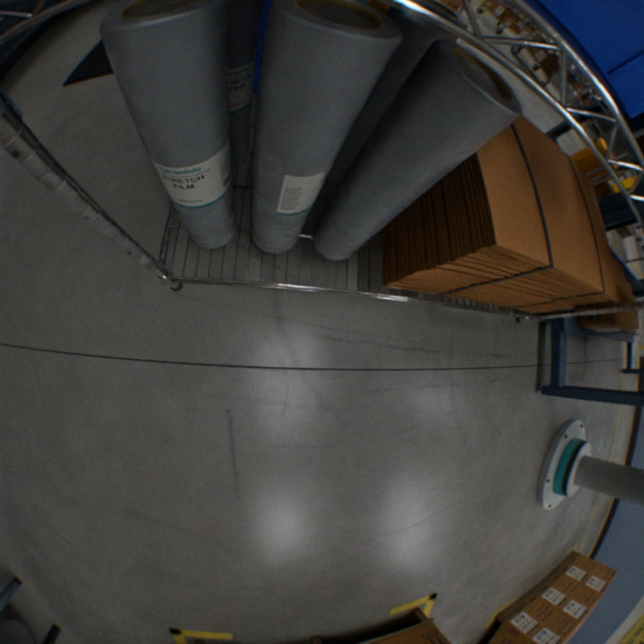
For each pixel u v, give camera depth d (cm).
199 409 59.4
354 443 68.7
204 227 40.3
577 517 113.2
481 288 53.2
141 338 56.7
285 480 63.5
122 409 54.2
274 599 59.1
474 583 81.2
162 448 56.2
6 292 44.1
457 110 15.3
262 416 63.2
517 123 36.1
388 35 10.7
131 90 12.2
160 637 45.1
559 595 77.9
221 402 60.9
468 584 80.0
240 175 64.7
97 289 53.8
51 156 11.4
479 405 80.8
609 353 123.0
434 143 19.7
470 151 19.9
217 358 61.3
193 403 59.2
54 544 40.7
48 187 13.1
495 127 15.6
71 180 15.1
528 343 89.9
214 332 61.5
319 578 63.5
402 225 51.6
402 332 74.0
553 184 37.0
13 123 5.9
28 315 46.9
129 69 10.0
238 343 62.8
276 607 58.9
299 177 27.2
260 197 33.8
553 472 89.6
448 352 78.0
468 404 79.4
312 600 62.2
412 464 73.0
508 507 85.7
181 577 52.7
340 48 10.9
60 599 34.4
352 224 40.0
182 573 53.1
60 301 50.4
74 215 51.7
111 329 54.6
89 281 53.2
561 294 49.6
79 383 51.2
